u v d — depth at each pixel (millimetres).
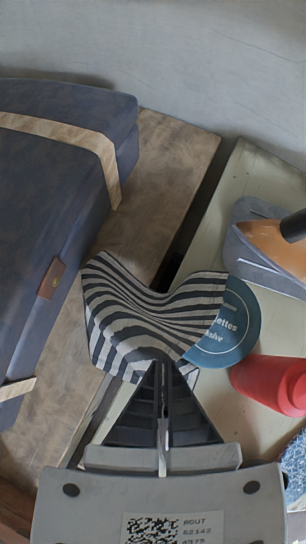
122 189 443
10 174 284
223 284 298
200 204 749
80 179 286
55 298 352
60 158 288
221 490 73
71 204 286
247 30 231
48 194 279
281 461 313
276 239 346
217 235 408
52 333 396
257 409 355
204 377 366
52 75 472
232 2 188
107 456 95
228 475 79
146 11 257
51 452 356
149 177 448
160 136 466
